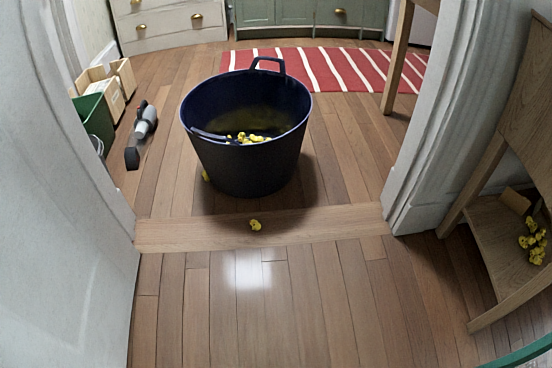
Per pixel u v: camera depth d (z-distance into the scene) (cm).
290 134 85.3
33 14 35.8
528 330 63.1
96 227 65.0
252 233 97.4
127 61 146.7
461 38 45.6
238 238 96.2
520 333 63.6
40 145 43.2
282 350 72.6
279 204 105.6
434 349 68.2
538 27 31.7
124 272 77.8
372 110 143.5
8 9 23.1
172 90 161.1
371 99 150.5
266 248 94.1
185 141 129.6
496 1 33.5
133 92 163.8
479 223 73.9
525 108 45.8
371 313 78.4
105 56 181.9
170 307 80.6
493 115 58.9
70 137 59.1
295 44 200.9
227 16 211.5
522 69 43.3
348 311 79.4
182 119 92.3
